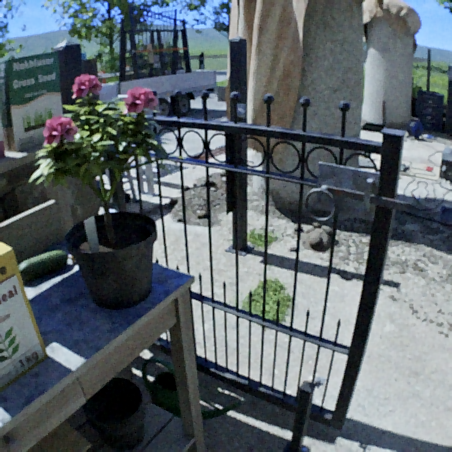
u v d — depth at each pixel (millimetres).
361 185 964
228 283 2394
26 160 789
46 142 596
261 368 1466
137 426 1036
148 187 3738
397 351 1786
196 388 1072
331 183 1009
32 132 835
